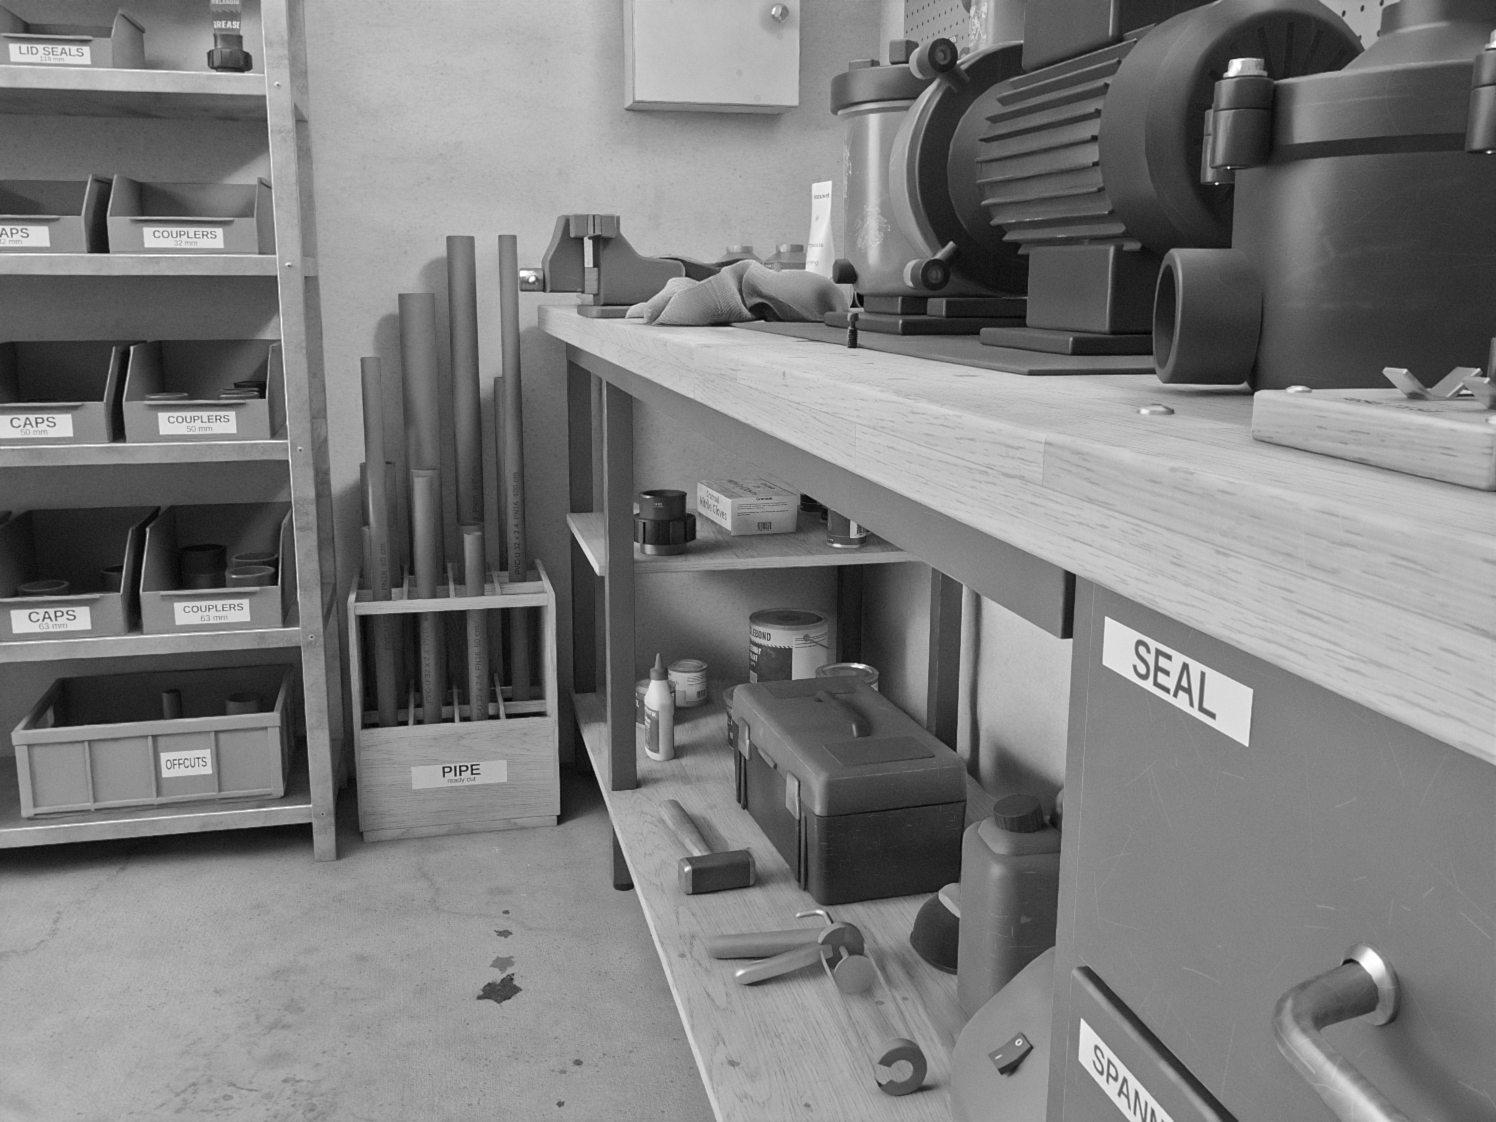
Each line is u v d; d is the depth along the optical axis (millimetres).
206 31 2254
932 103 995
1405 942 340
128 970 1852
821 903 1680
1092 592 526
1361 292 523
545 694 2408
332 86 2315
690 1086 1591
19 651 2028
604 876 2147
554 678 2290
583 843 2271
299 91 2260
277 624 2116
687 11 2305
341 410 2423
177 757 2147
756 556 2088
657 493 2137
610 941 1937
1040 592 560
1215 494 354
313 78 2306
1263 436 421
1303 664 321
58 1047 1667
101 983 1817
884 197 1150
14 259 1923
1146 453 395
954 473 529
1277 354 557
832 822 1652
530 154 2411
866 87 1130
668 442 2571
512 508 2351
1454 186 498
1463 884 320
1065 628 544
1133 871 474
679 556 2086
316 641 2124
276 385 2174
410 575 2487
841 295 1379
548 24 2375
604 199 2456
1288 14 712
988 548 610
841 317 1238
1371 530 296
